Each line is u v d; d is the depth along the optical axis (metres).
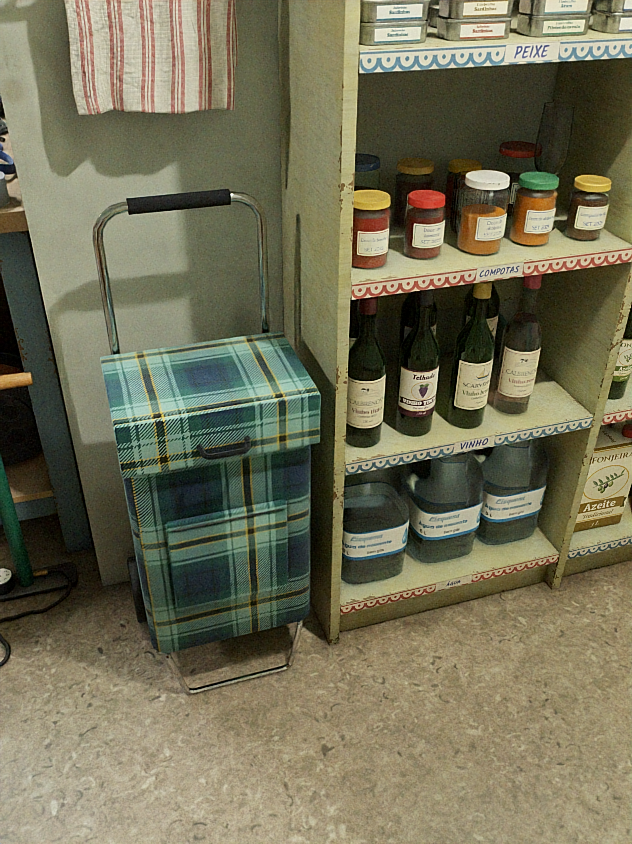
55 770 1.483
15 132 1.287
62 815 1.411
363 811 1.419
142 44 1.203
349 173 1.148
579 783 1.465
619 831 1.390
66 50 1.246
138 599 1.695
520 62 1.138
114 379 1.328
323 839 1.377
